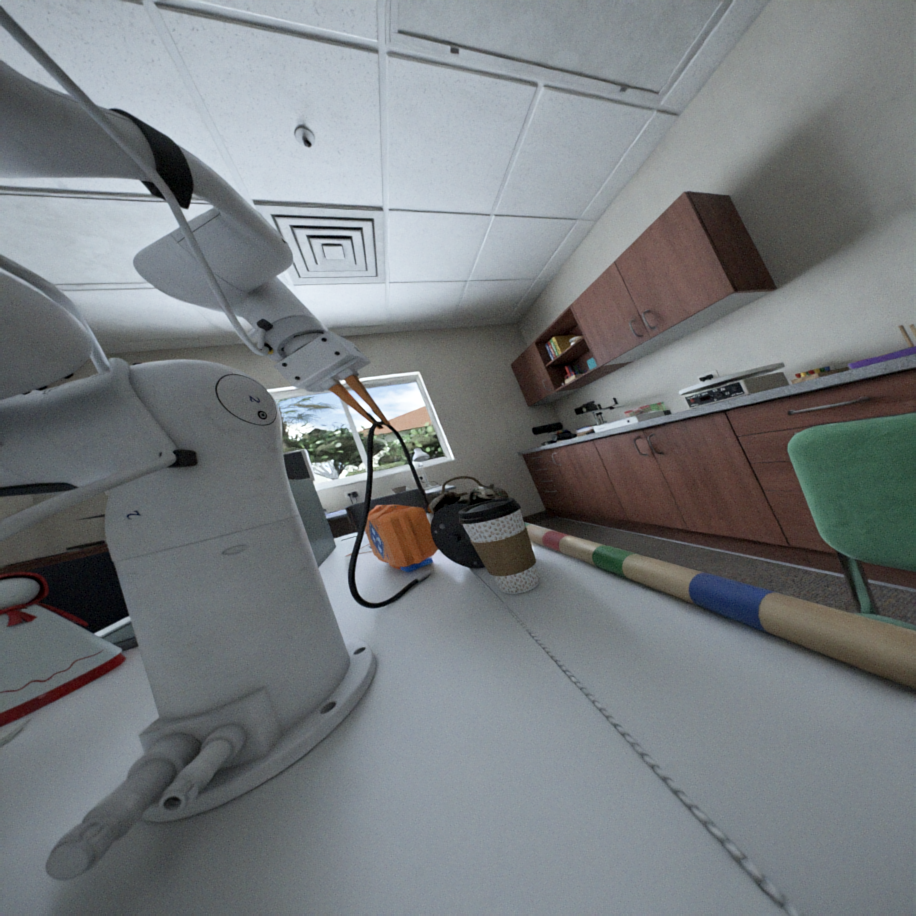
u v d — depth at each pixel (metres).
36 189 1.161
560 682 0.167
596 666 0.172
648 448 1.577
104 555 1.034
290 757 0.154
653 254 1.491
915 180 0.973
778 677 0.140
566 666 0.178
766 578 1.171
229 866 0.115
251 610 0.173
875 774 0.099
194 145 1.133
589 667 0.173
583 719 0.142
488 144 1.373
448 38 1.004
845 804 0.093
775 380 1.265
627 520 2.019
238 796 0.142
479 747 0.140
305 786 0.140
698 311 1.399
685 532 1.627
